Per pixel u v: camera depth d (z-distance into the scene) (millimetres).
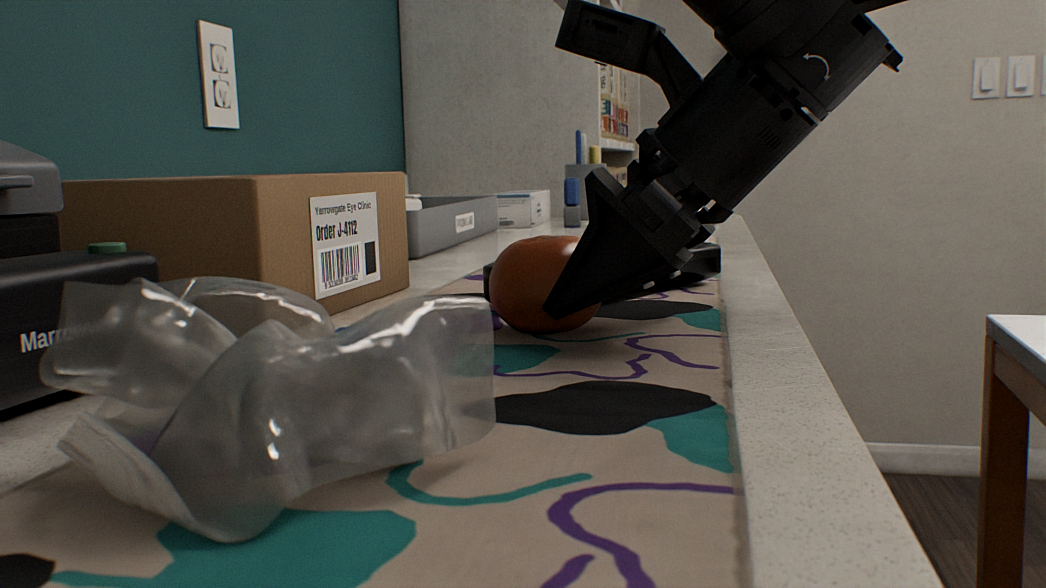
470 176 1680
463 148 1675
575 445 304
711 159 445
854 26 459
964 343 2833
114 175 876
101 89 859
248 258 510
